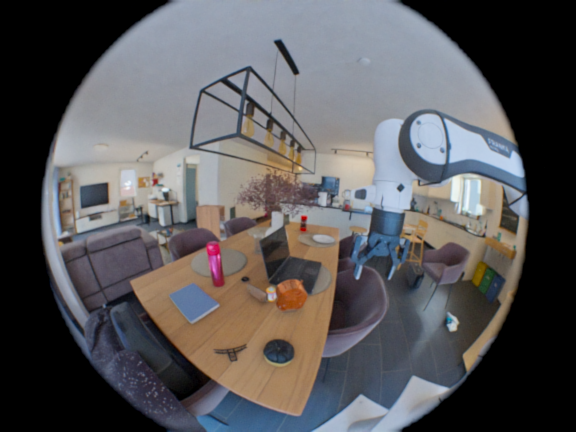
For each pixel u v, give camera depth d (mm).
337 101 1377
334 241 1322
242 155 3814
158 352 170
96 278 479
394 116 1315
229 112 1779
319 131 2523
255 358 297
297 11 229
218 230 2583
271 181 907
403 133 126
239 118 335
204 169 3232
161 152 3414
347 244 1517
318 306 545
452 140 69
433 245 2475
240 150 3690
